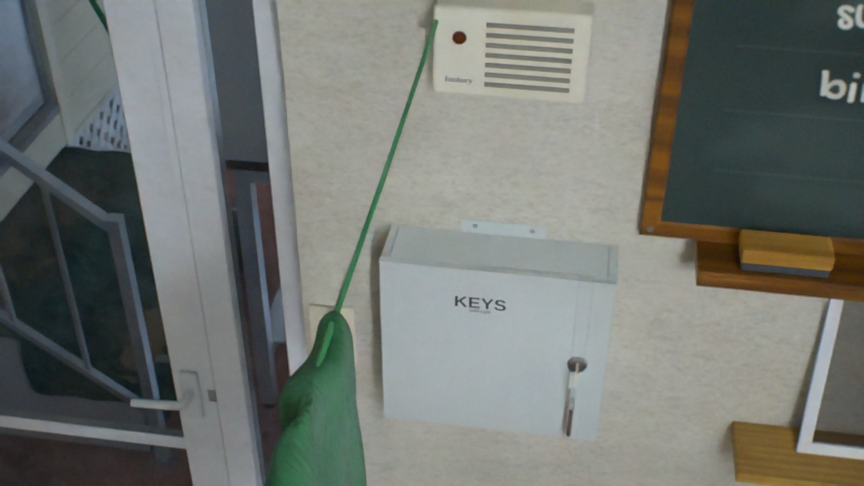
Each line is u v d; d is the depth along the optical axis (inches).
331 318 35.26
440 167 58.96
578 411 63.11
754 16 50.59
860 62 51.11
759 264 55.86
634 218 58.98
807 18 50.26
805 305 60.63
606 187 58.11
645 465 69.83
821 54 51.17
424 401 64.52
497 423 64.66
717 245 57.93
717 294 61.10
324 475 35.38
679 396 65.97
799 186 55.45
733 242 57.85
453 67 53.34
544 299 58.66
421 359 62.58
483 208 60.10
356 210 61.49
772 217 56.76
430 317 60.63
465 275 58.52
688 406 66.33
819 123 53.25
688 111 53.94
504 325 60.15
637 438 68.55
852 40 50.55
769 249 55.41
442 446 71.65
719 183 56.06
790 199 55.98
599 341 59.79
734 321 62.03
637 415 67.40
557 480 71.88
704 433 67.43
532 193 59.04
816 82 52.03
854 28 50.20
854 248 56.95
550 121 56.29
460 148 58.07
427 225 61.36
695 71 52.64
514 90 53.57
